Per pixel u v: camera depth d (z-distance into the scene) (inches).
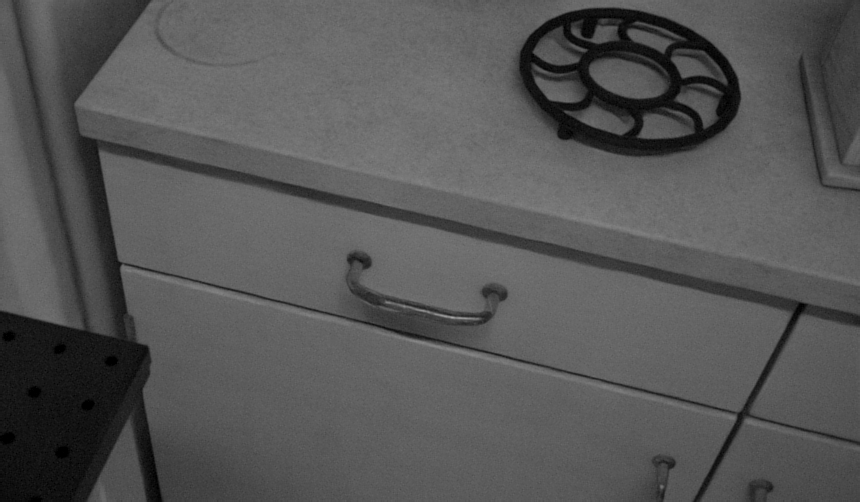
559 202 25.58
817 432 29.86
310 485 38.31
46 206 29.38
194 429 37.52
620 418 31.20
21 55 26.31
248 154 26.39
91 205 32.33
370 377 32.78
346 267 29.41
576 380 30.50
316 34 29.38
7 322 19.96
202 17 29.51
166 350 34.45
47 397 18.91
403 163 26.09
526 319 29.12
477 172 26.08
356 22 29.91
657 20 29.86
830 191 26.61
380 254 28.70
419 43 29.47
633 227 25.20
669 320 27.78
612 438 31.98
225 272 30.86
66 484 17.78
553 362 30.14
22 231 28.97
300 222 28.57
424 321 30.24
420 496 37.01
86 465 18.05
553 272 27.57
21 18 26.75
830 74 28.45
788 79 29.67
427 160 26.23
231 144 26.29
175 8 29.69
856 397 28.12
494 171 26.15
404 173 25.85
